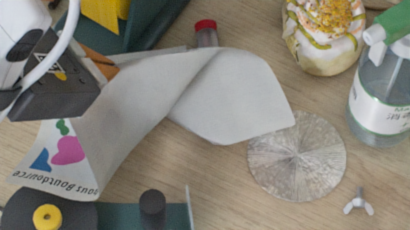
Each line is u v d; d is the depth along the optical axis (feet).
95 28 3.659
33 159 3.363
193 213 3.427
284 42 3.726
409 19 2.924
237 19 3.765
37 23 2.432
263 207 3.441
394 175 3.503
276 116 3.442
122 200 3.442
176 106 3.500
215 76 3.438
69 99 2.771
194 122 3.499
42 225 3.168
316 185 3.468
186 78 3.224
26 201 3.244
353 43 3.550
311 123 3.571
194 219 3.418
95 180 3.280
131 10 3.469
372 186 3.483
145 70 3.176
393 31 2.909
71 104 2.802
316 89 3.643
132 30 3.546
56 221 3.175
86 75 2.871
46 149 3.399
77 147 3.388
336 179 3.480
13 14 2.436
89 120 3.098
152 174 3.486
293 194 3.453
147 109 3.259
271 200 3.453
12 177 3.288
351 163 3.519
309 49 3.539
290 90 3.639
